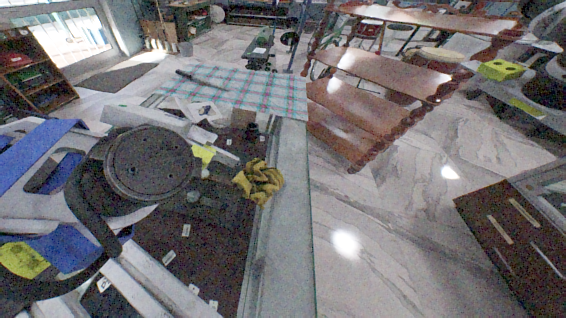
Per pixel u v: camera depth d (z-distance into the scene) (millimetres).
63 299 219
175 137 150
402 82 895
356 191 1154
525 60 1696
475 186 1201
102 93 2011
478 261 880
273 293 250
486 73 250
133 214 132
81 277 108
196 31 3698
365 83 2344
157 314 208
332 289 789
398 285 804
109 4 2370
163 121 179
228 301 515
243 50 3263
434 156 1398
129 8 2679
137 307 212
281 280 260
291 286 256
